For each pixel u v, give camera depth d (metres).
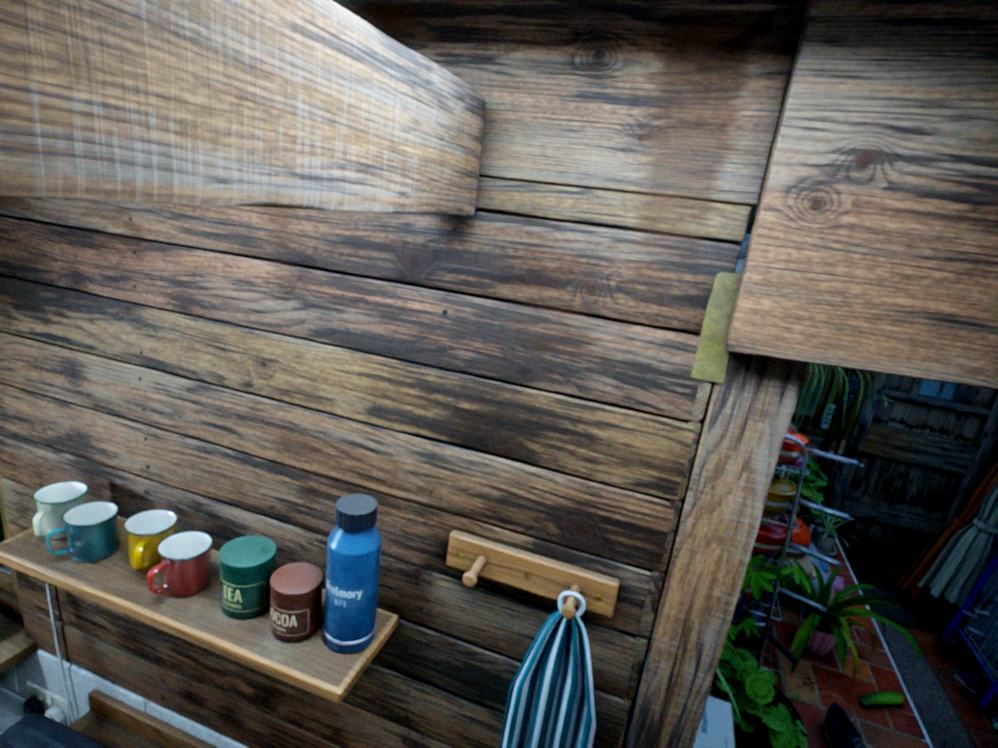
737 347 0.681
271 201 0.397
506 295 0.803
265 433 1.014
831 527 3.114
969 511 3.454
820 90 0.591
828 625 2.214
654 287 0.734
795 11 0.613
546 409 0.826
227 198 0.359
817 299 0.640
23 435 1.246
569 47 0.696
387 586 1.010
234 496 1.080
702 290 0.716
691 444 0.769
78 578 1.009
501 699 0.988
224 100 0.340
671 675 0.866
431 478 0.922
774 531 2.055
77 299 1.086
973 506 3.437
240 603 0.946
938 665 3.215
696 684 0.856
